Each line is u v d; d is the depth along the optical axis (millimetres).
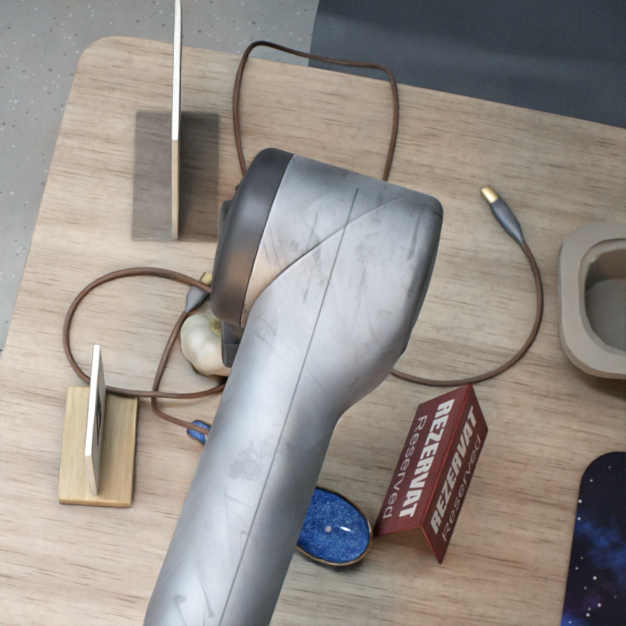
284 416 532
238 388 542
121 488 1056
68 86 2004
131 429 1068
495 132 1144
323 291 537
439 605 1038
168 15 2032
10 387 1093
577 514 1051
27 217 1948
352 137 1145
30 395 1091
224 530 521
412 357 1091
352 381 542
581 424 1073
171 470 1071
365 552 1031
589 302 1098
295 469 530
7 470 1075
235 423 535
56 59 2016
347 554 1040
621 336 1089
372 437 1075
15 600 1047
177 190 1047
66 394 1090
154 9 2036
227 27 2025
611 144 1139
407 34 1492
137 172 1140
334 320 537
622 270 1091
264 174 547
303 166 552
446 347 1093
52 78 2008
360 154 1140
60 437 1081
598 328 1091
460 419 1008
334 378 538
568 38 1475
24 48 2023
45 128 1986
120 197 1135
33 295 1113
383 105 1153
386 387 1085
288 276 539
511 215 1112
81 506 1065
